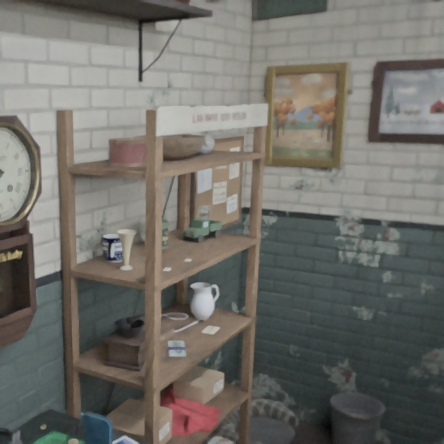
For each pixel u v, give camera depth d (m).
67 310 2.266
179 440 2.481
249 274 2.744
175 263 2.289
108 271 2.193
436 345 3.093
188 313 2.858
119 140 2.065
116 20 2.302
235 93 3.229
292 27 3.157
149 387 2.122
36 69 1.990
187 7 2.200
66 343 2.307
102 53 2.259
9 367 2.093
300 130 3.236
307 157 3.246
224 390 2.905
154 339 2.064
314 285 3.393
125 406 2.494
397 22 2.879
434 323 3.075
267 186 3.425
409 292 3.112
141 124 2.543
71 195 2.157
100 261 2.333
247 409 2.905
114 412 2.447
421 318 3.107
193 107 2.043
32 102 1.997
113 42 2.303
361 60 3.004
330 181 3.218
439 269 3.006
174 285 2.983
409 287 3.109
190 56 2.795
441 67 2.790
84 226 2.320
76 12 2.111
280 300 3.528
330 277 3.331
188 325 2.694
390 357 3.238
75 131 2.201
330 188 3.226
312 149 3.222
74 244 2.211
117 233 2.180
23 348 2.136
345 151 3.142
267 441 3.271
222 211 3.271
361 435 3.117
